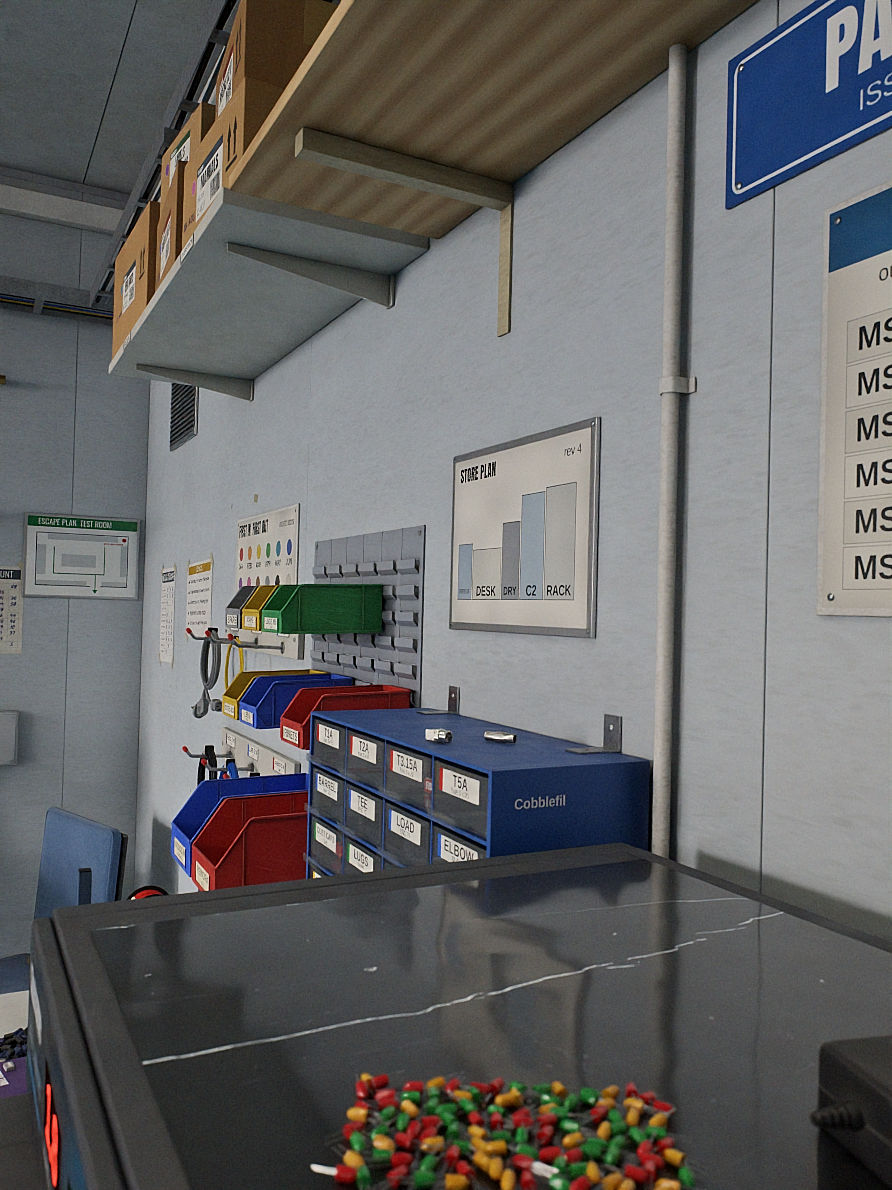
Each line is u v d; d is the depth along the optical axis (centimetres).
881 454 65.8
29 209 312.0
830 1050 35.1
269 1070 38.7
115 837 258.8
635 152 92.2
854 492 67.7
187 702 264.0
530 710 105.9
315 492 173.2
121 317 201.1
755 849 75.5
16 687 314.2
